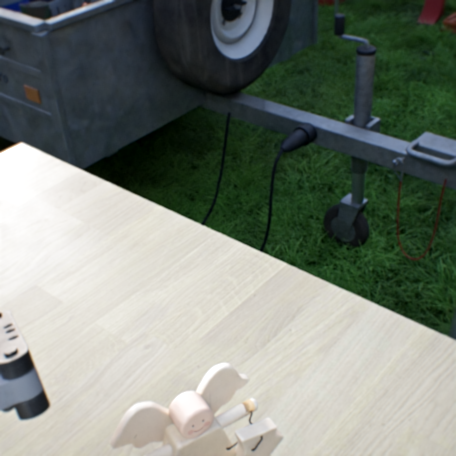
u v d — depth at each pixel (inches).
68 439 24.41
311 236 86.38
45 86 67.13
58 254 33.50
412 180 96.20
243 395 25.54
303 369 26.41
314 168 100.83
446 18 143.52
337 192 95.02
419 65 126.00
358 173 77.85
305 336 27.85
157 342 28.10
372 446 23.39
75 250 33.68
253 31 79.61
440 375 25.76
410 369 26.08
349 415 24.50
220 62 74.96
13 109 75.51
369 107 73.24
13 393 9.44
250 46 79.19
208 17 71.14
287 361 26.80
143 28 73.09
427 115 112.23
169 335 28.39
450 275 78.63
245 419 24.63
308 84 124.14
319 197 95.00
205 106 85.74
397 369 26.12
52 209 36.86
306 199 94.72
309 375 26.14
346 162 100.48
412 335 27.53
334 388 25.55
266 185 95.62
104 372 26.93
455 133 108.21
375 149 71.34
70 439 24.41
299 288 30.30
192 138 110.07
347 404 24.91
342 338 27.63
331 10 158.07
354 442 23.56
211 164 102.84
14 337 10.06
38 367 27.38
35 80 69.38
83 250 33.64
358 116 73.81
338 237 85.37
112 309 29.94
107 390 26.16
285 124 78.11
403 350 26.90
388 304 76.59
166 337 28.30
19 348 9.63
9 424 25.13
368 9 157.08
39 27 63.87
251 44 79.28
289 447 23.55
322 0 162.21
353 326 28.15
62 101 67.85
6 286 31.71
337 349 27.16
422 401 24.82
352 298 29.55
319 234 88.07
